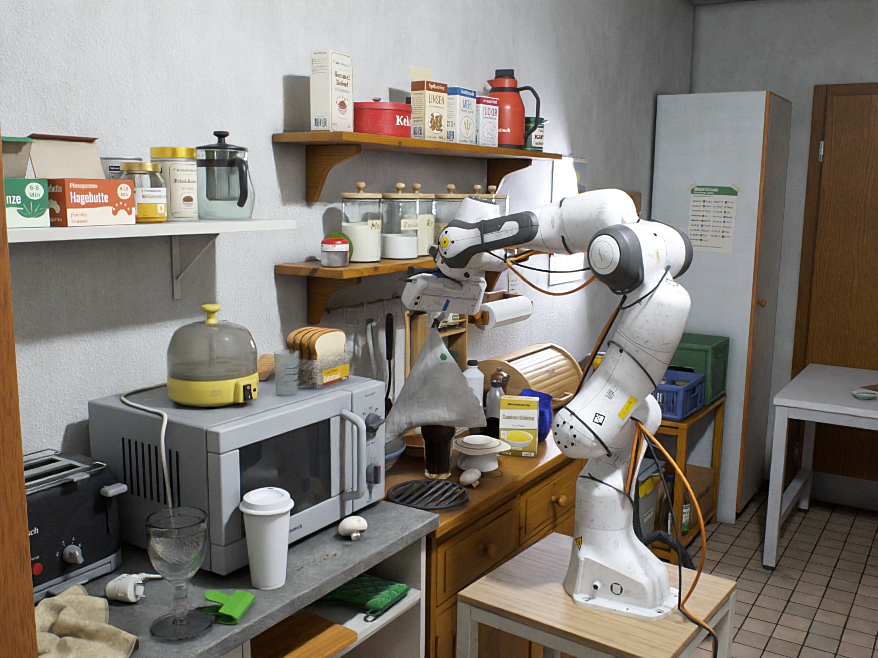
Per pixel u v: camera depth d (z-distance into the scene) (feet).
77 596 4.175
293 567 4.733
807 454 13.569
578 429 4.985
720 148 12.565
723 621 5.583
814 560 11.921
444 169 8.206
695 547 12.325
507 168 8.753
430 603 5.861
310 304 6.689
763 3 13.700
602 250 4.789
